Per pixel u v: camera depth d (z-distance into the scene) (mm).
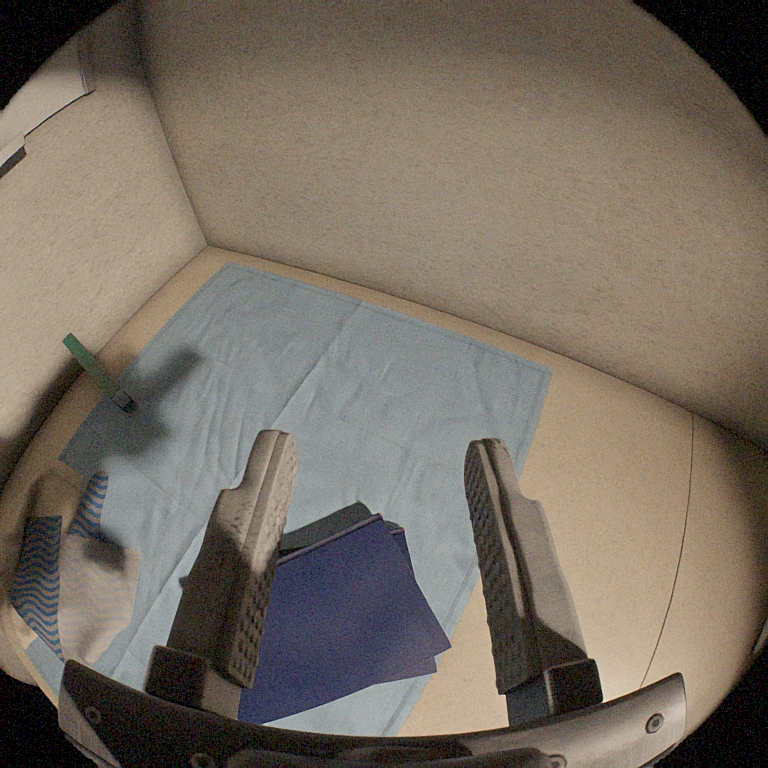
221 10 228
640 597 264
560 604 66
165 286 546
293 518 335
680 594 256
